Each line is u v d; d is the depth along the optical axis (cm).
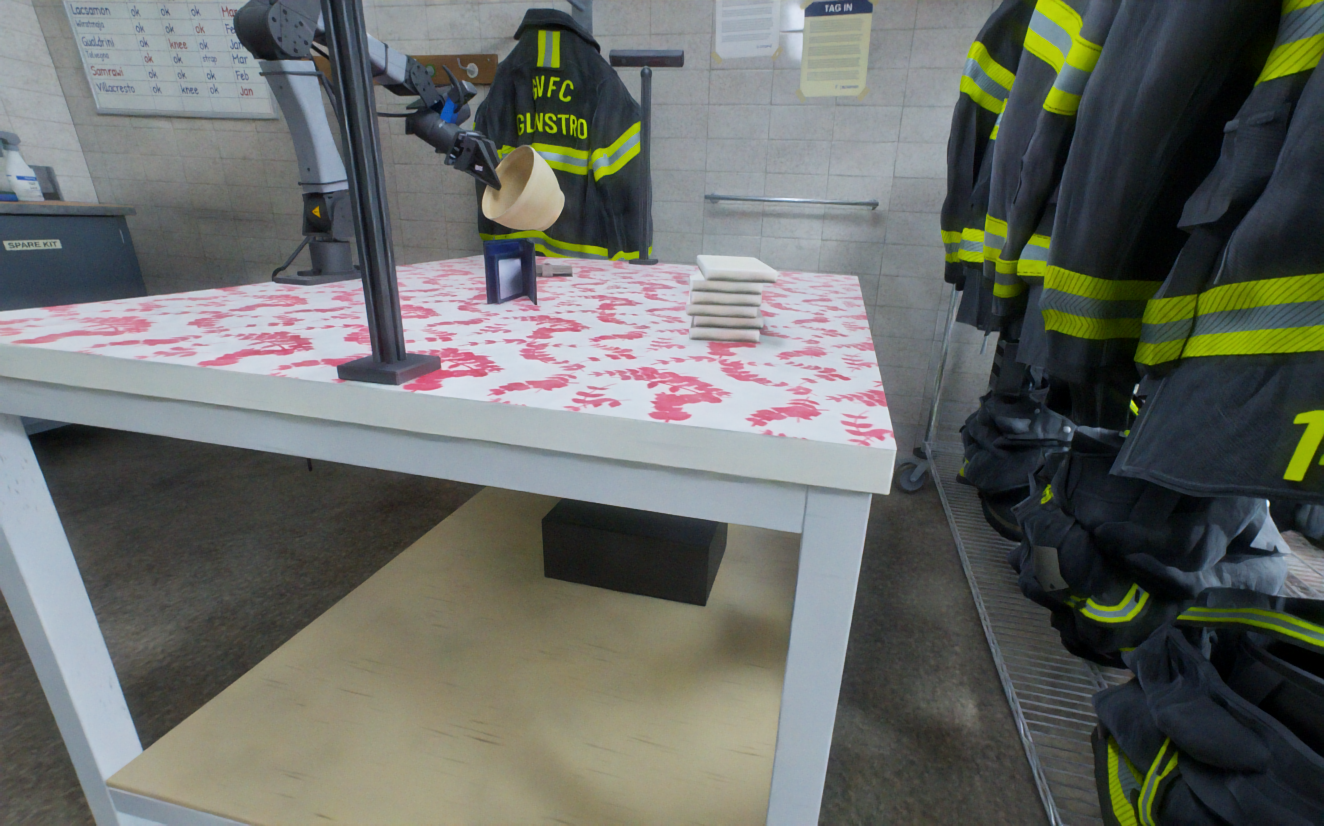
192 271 291.0
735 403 48.2
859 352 67.2
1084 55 84.4
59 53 268.8
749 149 214.1
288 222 269.3
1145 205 69.1
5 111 258.5
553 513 125.3
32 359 56.7
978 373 220.2
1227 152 60.8
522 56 194.7
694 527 122.1
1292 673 59.2
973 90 134.0
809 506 43.9
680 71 211.2
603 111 190.5
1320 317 55.8
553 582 125.9
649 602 120.9
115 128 274.8
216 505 197.2
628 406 46.5
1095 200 69.3
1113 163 67.0
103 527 182.5
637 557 120.1
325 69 239.7
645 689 99.0
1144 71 62.9
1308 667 67.5
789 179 214.2
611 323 77.5
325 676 98.8
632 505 47.5
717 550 127.6
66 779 106.4
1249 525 94.1
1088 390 78.6
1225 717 63.1
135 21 254.0
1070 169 71.2
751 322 69.7
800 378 55.9
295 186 262.5
